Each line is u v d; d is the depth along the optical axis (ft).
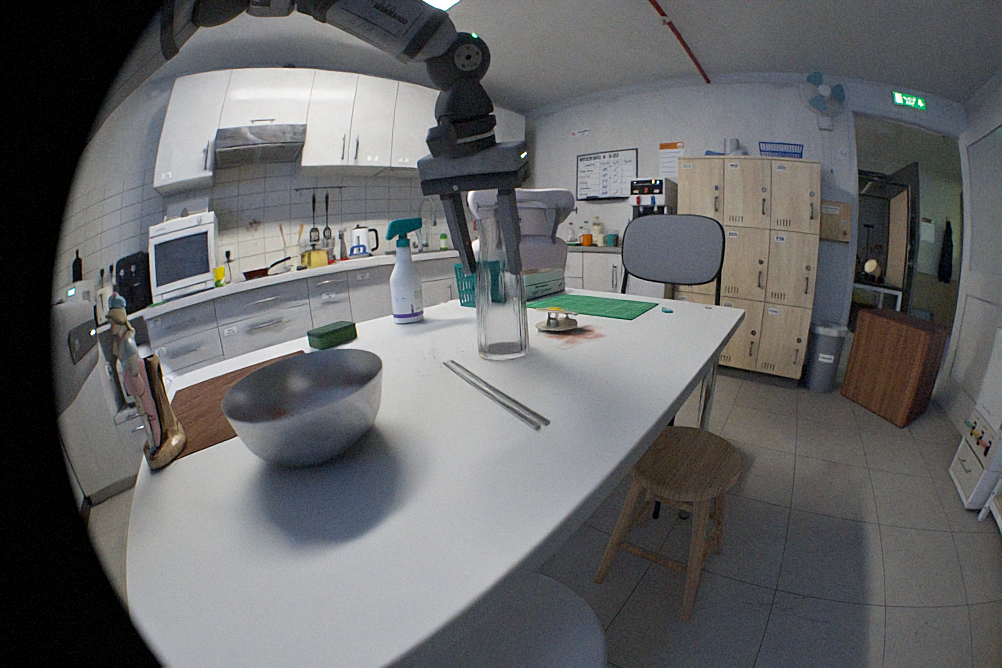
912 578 1.777
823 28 3.475
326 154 4.561
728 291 6.927
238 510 0.428
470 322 2.296
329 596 0.349
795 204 5.701
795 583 2.321
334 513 0.553
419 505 0.645
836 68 4.698
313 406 0.896
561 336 1.982
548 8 4.273
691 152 7.671
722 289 6.991
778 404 6.087
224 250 3.680
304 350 1.604
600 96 8.469
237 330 3.275
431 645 0.344
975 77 1.949
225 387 0.985
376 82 4.869
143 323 1.998
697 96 7.116
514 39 5.330
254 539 0.380
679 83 7.212
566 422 1.055
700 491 1.980
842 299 6.557
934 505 2.605
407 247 2.177
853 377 5.895
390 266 5.770
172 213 2.162
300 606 0.297
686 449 2.463
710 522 3.355
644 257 4.584
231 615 0.177
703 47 5.439
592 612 1.169
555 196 5.021
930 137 5.663
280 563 0.362
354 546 0.484
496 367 1.495
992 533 1.555
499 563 0.524
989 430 2.185
